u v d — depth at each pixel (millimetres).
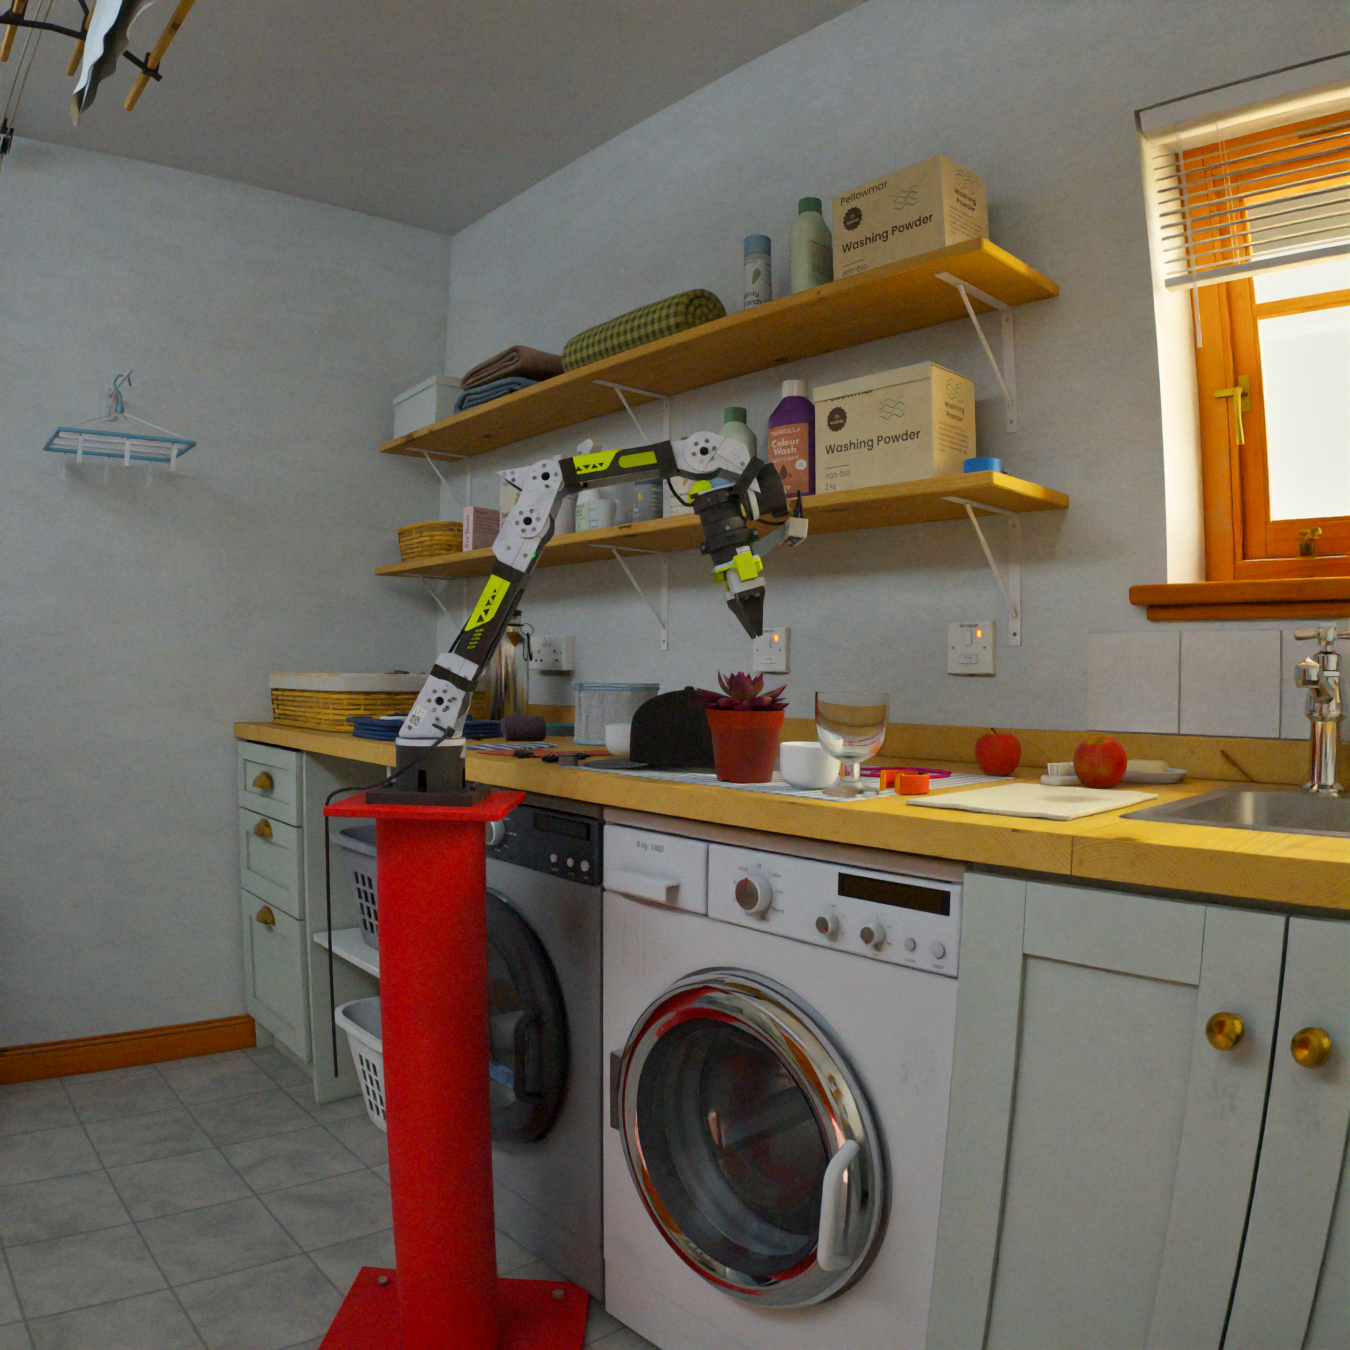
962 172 1501
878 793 1199
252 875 2498
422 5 1800
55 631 2273
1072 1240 864
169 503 2459
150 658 2436
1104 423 1471
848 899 1123
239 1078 2366
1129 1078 835
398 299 2880
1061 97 1490
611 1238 1449
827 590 1891
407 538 2691
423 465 2955
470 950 1315
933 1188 1025
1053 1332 868
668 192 2232
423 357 2943
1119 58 1405
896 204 1537
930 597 1719
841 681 1866
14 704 2207
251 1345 1316
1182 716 1375
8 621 2194
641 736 1479
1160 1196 802
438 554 2618
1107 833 880
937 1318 963
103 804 2354
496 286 2784
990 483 1364
